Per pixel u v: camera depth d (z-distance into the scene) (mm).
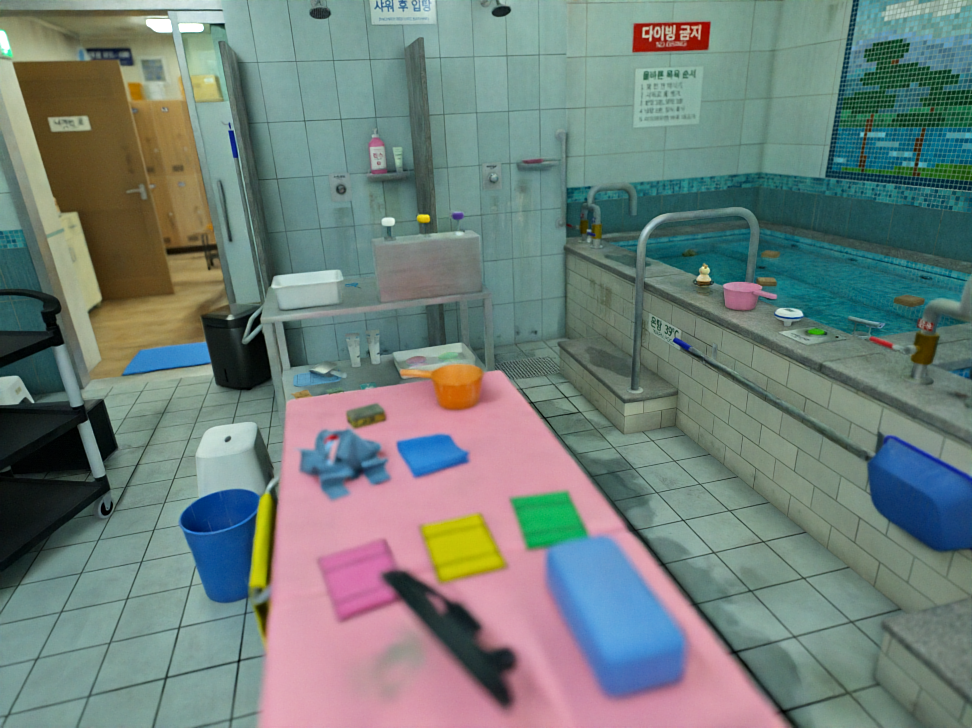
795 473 2297
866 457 1897
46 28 6541
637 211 4453
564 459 1486
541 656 949
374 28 3432
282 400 2127
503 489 1378
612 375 3218
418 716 863
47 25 6569
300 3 3305
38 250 3589
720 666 917
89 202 5628
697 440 2915
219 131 3576
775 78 4330
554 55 3721
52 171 5473
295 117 3486
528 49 3672
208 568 2019
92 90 5348
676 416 3072
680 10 4041
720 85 4285
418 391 1902
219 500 2181
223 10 3231
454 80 3628
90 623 2029
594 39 3968
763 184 4581
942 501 1573
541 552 1174
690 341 2857
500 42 3620
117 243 5800
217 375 3760
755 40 4237
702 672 909
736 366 2550
